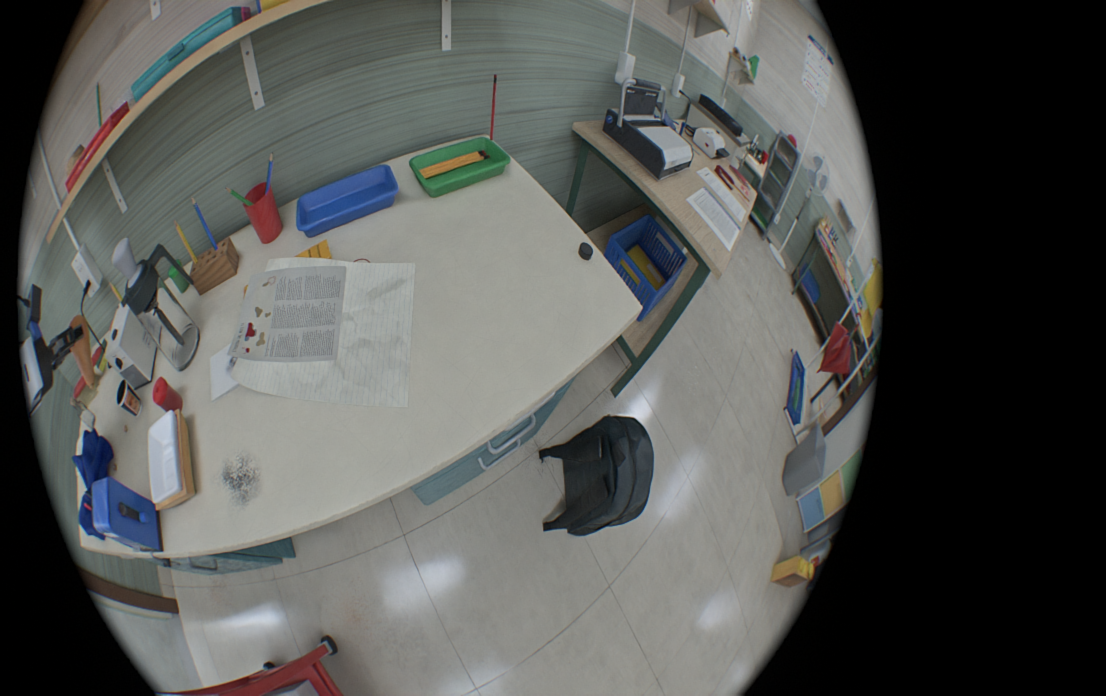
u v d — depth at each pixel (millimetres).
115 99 175
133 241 367
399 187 609
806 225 1223
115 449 213
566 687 454
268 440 311
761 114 1554
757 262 1666
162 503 188
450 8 510
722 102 1450
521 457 1003
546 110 830
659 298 1044
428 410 349
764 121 1543
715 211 662
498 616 672
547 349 395
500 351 395
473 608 694
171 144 348
